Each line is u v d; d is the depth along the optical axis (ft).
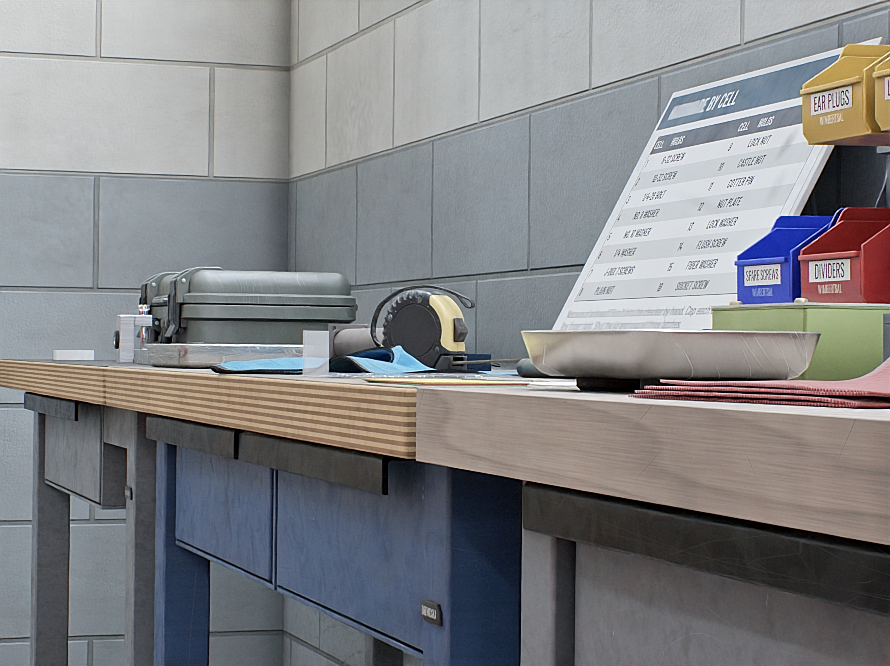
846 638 2.590
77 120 12.604
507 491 4.008
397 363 5.846
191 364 6.356
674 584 3.069
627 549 2.994
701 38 7.381
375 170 11.188
